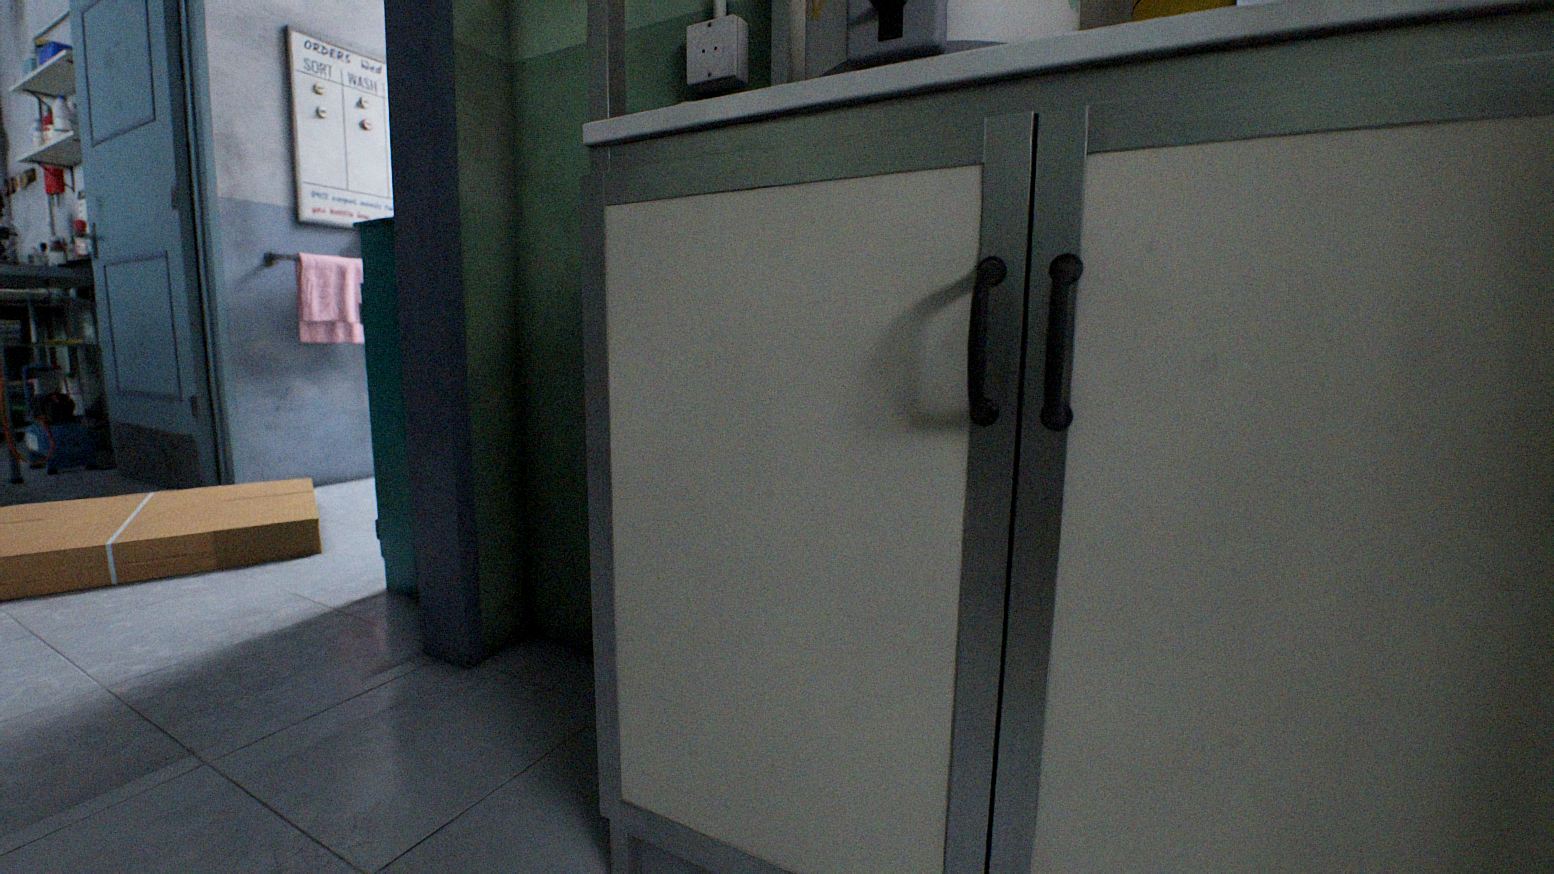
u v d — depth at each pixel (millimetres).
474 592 1191
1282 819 401
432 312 1111
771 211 517
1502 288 326
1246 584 397
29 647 1217
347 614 1417
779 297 523
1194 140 380
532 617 1324
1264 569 391
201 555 1652
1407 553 358
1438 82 326
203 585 1560
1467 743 353
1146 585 423
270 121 2364
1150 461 414
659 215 567
